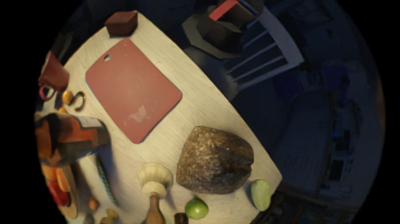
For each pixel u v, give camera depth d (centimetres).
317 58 180.4
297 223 47.2
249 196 30.4
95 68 13.3
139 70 18.4
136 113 18.3
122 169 16.6
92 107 14.1
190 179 16.7
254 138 31.3
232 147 18.7
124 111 17.2
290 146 117.5
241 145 20.0
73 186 5.7
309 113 123.3
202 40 24.6
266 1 112.0
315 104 121.5
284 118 167.0
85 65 11.9
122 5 38.2
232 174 16.5
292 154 106.6
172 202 20.4
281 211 73.3
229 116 27.8
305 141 102.5
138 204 16.8
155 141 20.3
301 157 93.2
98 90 14.2
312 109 122.1
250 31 149.1
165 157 20.9
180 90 22.6
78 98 11.8
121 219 13.3
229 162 17.9
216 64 60.2
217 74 60.1
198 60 55.6
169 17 67.0
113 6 30.2
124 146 17.4
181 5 58.6
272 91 154.3
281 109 163.3
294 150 108.1
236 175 16.7
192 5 66.4
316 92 132.2
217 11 16.5
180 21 91.3
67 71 7.8
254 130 131.5
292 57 32.1
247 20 17.6
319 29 108.1
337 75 60.8
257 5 13.2
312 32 134.0
